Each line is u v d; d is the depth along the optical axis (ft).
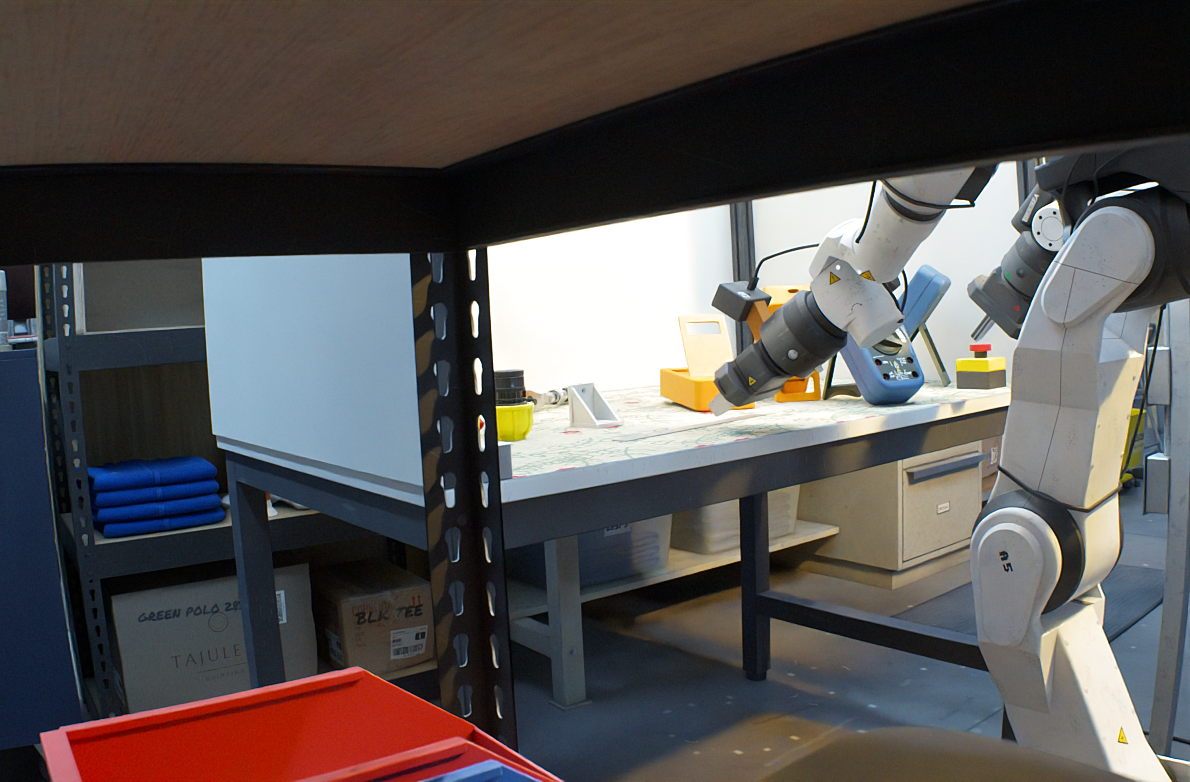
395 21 0.998
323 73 1.184
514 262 6.128
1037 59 0.978
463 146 1.773
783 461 3.940
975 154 1.025
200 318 7.499
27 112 1.175
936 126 1.102
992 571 3.247
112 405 7.257
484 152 1.851
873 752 0.797
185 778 1.652
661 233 6.883
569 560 7.045
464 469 2.142
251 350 4.306
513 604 7.891
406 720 1.927
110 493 5.991
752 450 3.775
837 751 0.815
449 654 2.129
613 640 8.602
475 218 2.024
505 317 6.098
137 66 1.050
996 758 0.726
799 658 7.819
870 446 4.311
